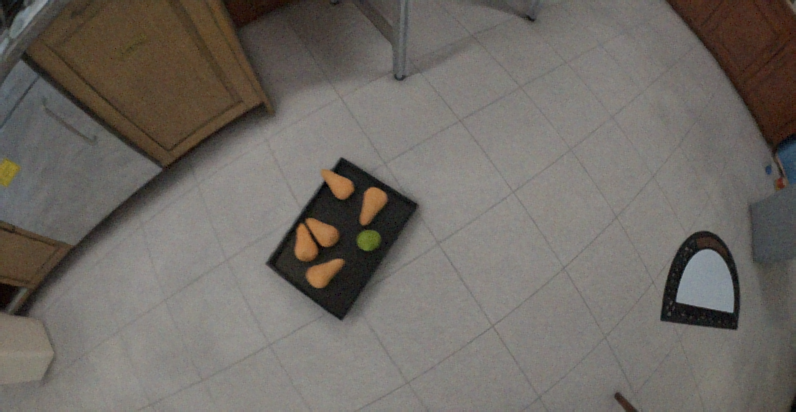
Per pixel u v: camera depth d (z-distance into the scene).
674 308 0.983
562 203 1.125
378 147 1.184
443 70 1.293
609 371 0.926
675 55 1.421
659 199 1.131
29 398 0.714
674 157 1.196
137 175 0.943
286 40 1.350
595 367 0.935
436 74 1.286
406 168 1.160
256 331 0.983
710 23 1.321
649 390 0.883
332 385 0.935
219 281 1.030
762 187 1.159
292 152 1.178
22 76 0.358
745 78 1.243
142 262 1.038
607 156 1.187
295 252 1.021
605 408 0.879
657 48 1.422
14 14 0.309
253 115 1.228
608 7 1.501
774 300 0.929
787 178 1.122
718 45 1.352
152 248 1.057
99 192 0.851
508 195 1.133
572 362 0.947
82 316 0.942
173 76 0.776
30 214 0.624
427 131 1.205
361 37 1.348
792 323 0.847
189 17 0.657
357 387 0.935
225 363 0.942
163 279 1.022
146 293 1.001
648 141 1.217
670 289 1.006
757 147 1.251
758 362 0.824
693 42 1.493
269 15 1.409
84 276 1.001
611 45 1.392
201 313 0.992
